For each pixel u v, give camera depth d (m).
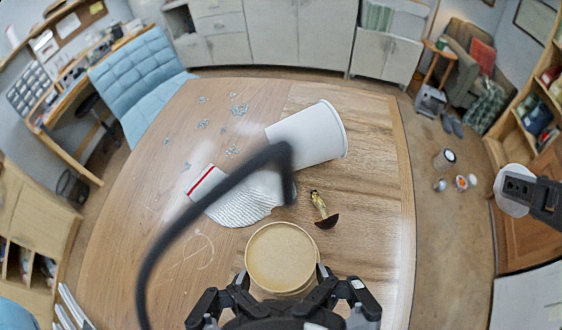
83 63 0.891
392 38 1.168
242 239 0.254
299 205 0.277
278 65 1.777
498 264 0.654
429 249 0.841
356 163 0.309
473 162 1.108
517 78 0.754
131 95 1.038
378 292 0.202
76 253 0.865
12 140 0.430
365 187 0.285
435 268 0.778
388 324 0.176
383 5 0.938
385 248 0.233
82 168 0.972
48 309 0.412
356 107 0.382
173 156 0.343
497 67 0.959
